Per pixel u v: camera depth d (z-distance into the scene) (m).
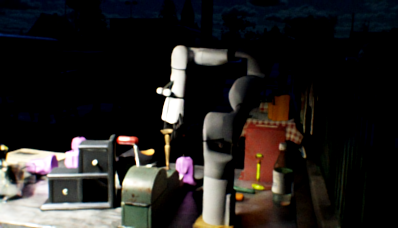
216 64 1.466
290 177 1.302
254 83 1.254
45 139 5.584
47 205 1.219
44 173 1.542
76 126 5.699
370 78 1.761
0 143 3.734
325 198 3.163
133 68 7.697
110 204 1.244
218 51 1.454
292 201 1.355
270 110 3.371
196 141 5.716
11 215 1.178
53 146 5.183
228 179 1.099
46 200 1.257
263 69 1.394
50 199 1.229
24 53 13.718
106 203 1.247
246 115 1.153
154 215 1.085
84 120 5.826
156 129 5.366
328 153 3.158
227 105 10.023
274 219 1.200
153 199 1.071
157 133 5.370
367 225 1.583
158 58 7.829
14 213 1.193
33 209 1.227
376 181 1.532
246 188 1.426
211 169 1.096
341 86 2.714
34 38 14.339
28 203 1.275
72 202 1.243
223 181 1.093
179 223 1.154
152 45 7.840
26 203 1.274
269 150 1.537
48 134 5.870
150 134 5.431
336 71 2.886
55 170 1.268
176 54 1.488
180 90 1.513
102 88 5.965
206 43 6.469
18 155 1.825
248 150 1.556
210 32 6.688
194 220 1.177
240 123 1.094
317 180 3.626
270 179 1.551
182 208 1.267
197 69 8.066
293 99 10.715
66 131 6.194
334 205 2.616
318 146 3.761
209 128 1.083
